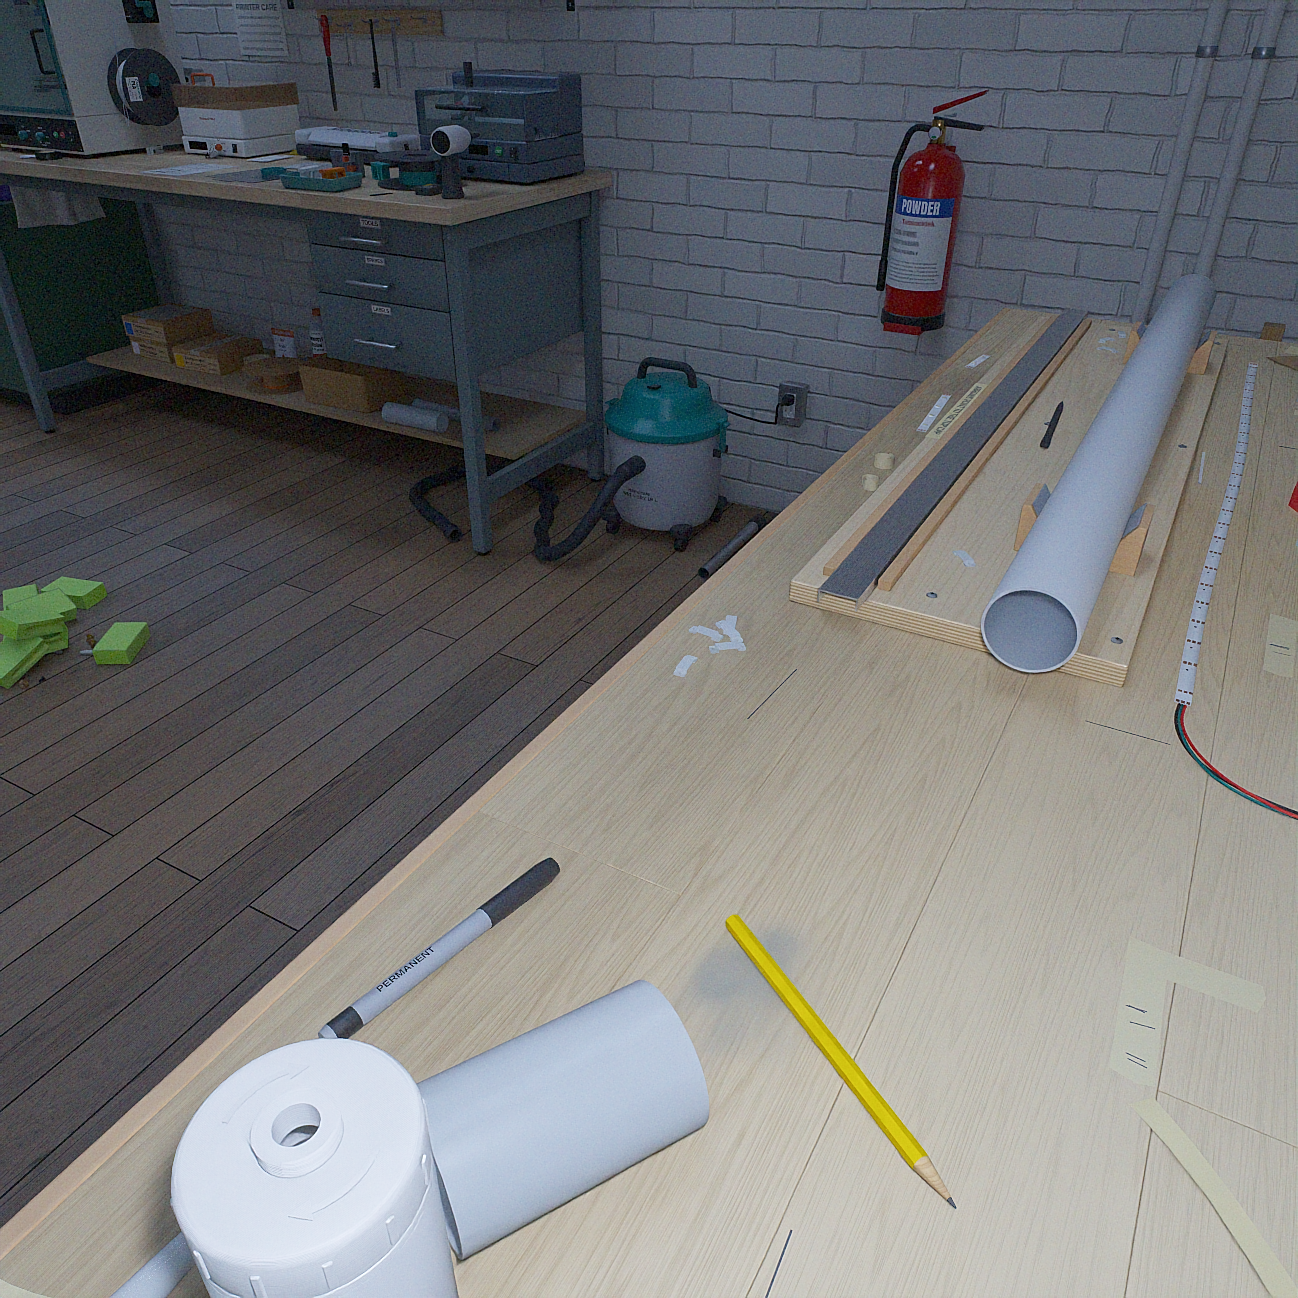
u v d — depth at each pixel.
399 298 2.547
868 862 0.545
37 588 2.598
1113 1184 0.397
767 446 2.985
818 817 0.575
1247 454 1.045
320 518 3.028
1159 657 0.718
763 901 0.521
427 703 2.229
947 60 2.311
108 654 2.340
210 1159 0.246
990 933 0.504
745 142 2.615
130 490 3.197
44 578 2.707
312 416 3.775
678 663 0.709
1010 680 0.693
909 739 0.637
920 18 2.299
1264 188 2.135
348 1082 0.264
